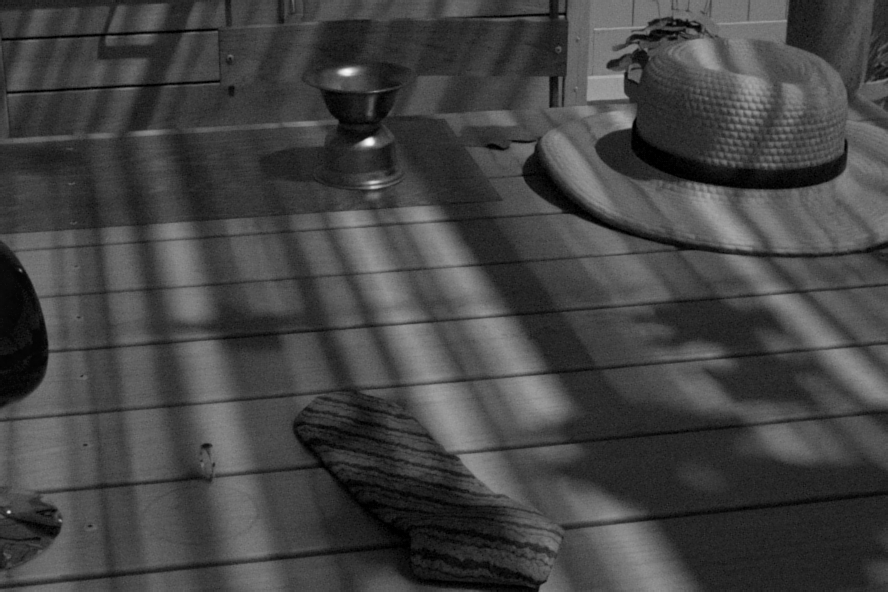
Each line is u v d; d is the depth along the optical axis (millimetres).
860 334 1217
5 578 917
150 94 3204
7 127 3166
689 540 959
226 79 1973
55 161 1548
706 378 1149
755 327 1227
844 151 1487
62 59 3144
